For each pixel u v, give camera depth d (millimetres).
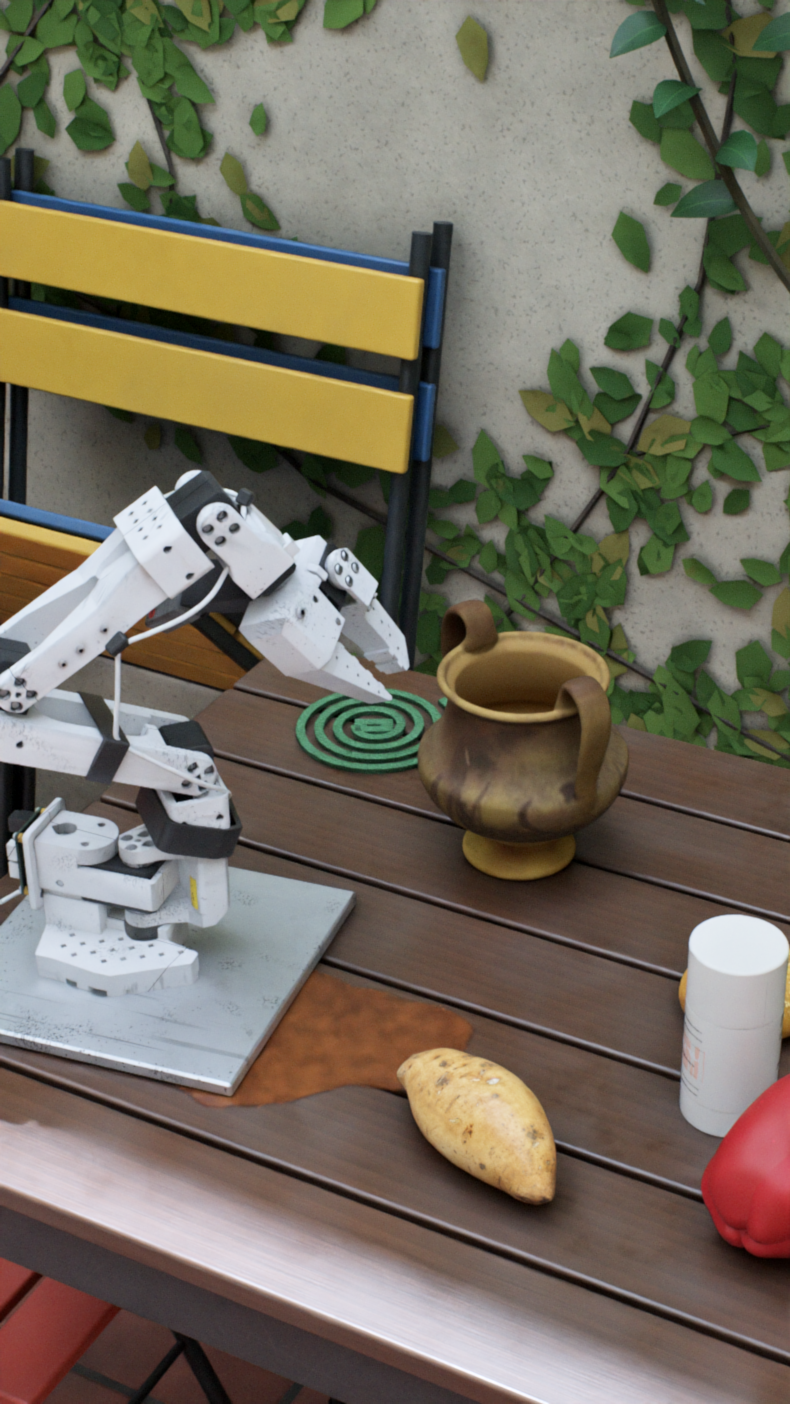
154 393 1857
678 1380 1039
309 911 1338
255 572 1182
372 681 1253
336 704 1554
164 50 1802
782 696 1789
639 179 1649
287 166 1798
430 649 1940
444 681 1331
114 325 1889
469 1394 1049
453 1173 1159
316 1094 1212
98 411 2019
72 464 2064
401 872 1387
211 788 1233
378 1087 1224
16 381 1925
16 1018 1256
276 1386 1975
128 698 2167
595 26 1612
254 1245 1117
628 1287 1089
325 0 1713
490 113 1686
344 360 1851
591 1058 1234
